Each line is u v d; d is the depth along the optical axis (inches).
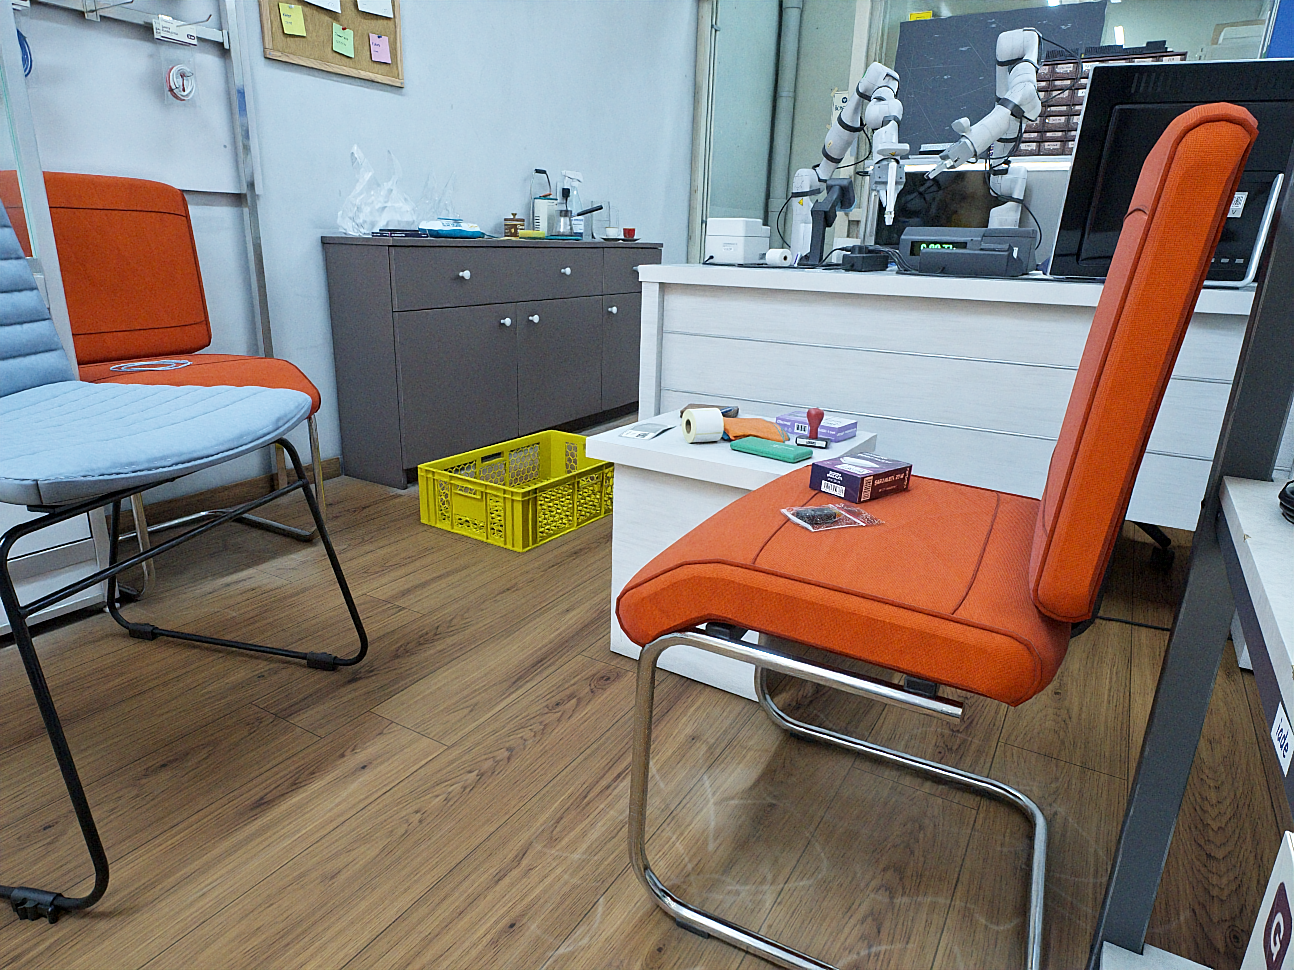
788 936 38.57
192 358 78.93
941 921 39.66
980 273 71.72
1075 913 40.34
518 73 125.33
